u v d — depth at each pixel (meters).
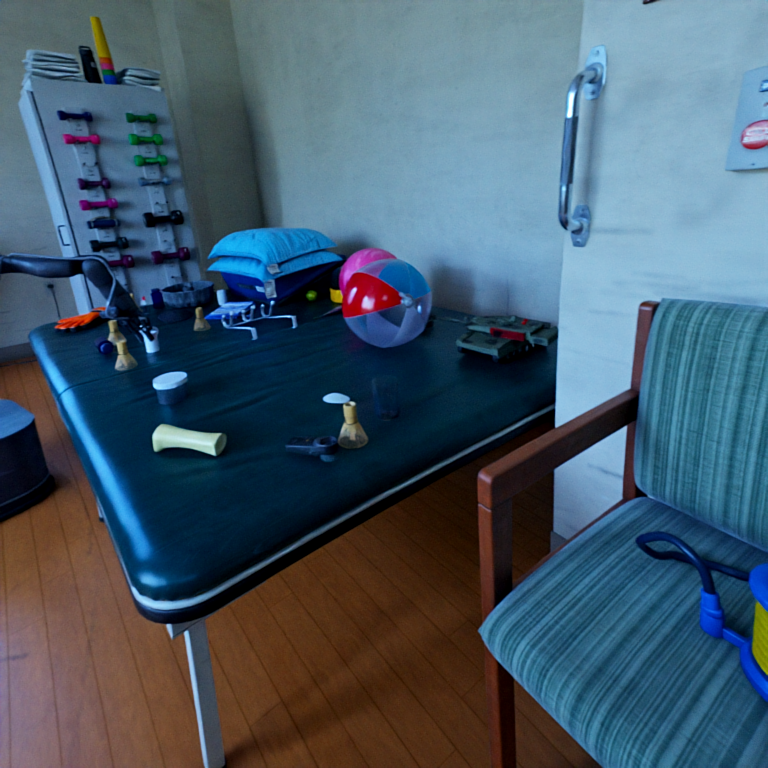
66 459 2.216
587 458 1.276
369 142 2.748
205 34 3.566
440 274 2.535
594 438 0.915
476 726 1.076
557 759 1.023
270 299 2.467
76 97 2.650
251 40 3.511
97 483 1.132
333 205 3.170
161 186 2.927
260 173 3.876
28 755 1.122
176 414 1.386
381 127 2.643
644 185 1.026
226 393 1.495
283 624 1.321
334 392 1.440
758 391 0.798
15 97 3.356
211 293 2.615
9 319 3.550
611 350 1.156
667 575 0.814
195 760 1.066
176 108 3.831
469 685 1.149
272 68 3.378
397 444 1.137
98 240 2.816
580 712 0.655
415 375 1.512
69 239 2.750
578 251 1.163
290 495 0.993
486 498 0.769
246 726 1.110
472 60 2.112
